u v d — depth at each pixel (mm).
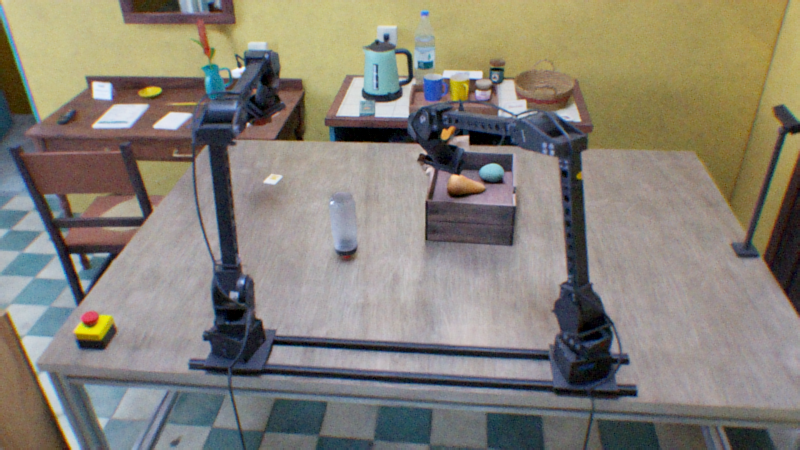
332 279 1796
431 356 1535
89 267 3205
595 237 1939
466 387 1451
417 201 2141
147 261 1889
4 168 4160
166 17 2959
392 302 1707
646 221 2006
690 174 2252
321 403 2444
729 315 1630
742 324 1600
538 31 2836
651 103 2953
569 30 2818
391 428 2337
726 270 1787
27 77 3240
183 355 1557
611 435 2286
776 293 1697
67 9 3021
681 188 2172
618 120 3015
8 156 4308
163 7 2949
